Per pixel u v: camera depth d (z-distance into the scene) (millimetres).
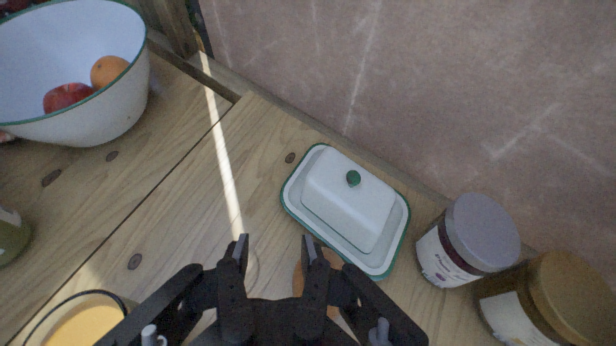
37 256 316
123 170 384
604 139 259
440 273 292
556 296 222
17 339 273
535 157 311
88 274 309
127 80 345
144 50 372
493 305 280
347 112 451
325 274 135
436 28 284
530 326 242
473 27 263
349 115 453
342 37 361
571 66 238
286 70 475
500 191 370
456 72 301
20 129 297
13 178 368
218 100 468
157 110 448
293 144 425
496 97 293
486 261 235
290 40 422
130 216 348
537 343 249
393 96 374
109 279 307
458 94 316
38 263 312
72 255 319
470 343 292
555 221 350
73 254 320
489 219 256
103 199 359
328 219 340
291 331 97
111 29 447
